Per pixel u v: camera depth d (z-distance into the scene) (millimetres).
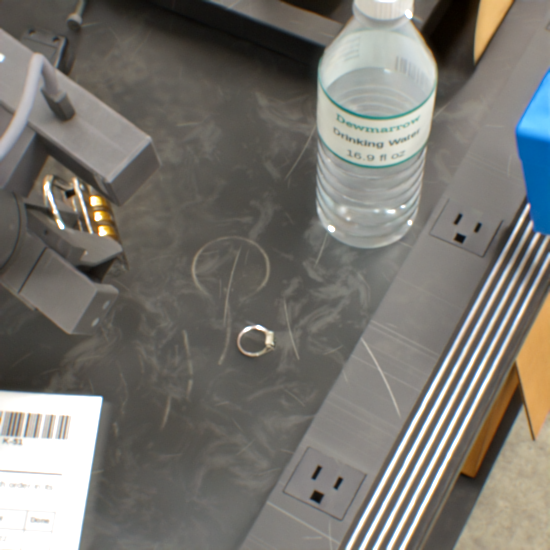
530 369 1322
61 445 738
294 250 808
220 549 705
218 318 782
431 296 736
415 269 746
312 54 877
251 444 738
